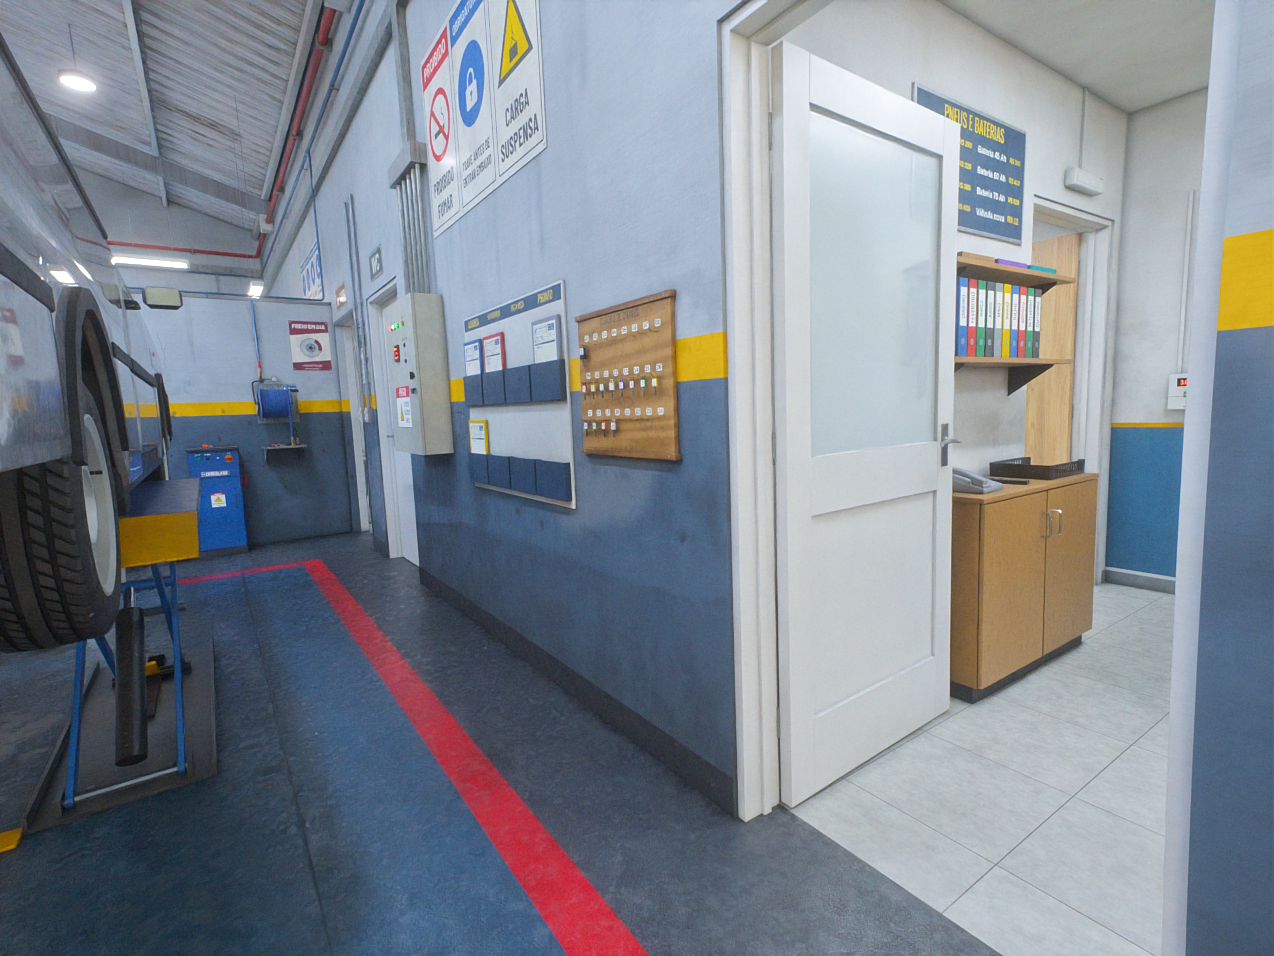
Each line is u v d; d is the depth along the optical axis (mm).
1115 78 3123
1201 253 862
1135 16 2619
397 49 3492
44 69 7266
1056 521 2606
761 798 1788
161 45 6293
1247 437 831
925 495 2164
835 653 1905
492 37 2585
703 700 1841
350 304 5456
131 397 2023
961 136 2586
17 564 1154
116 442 1720
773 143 1627
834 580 1879
